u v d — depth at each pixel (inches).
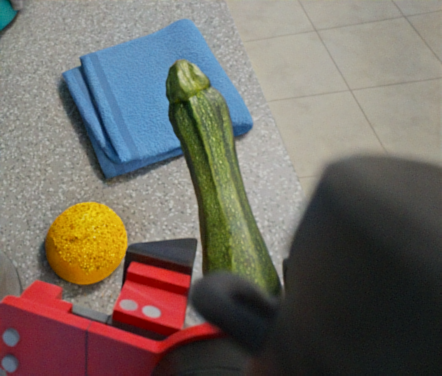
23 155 17.54
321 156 52.18
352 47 60.90
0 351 5.67
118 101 16.99
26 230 15.50
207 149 8.20
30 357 5.48
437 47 57.91
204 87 8.48
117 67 18.08
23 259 14.86
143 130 15.95
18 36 22.18
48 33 21.81
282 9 68.21
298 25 65.50
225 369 3.93
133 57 18.21
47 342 5.32
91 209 14.06
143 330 5.13
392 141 51.41
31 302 5.52
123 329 5.24
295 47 63.07
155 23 20.57
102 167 15.92
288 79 59.95
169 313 5.22
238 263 7.10
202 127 8.23
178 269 5.92
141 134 15.84
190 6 20.76
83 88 18.05
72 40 21.11
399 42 59.70
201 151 8.31
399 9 63.19
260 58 63.24
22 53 21.32
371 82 56.85
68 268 13.30
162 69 17.62
